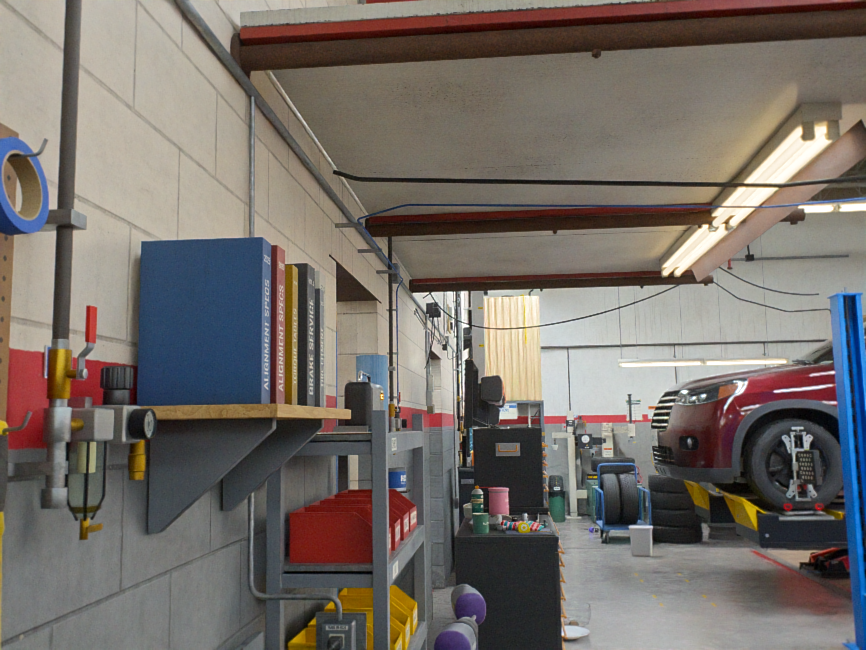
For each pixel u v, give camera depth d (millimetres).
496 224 3756
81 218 1109
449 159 3004
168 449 1457
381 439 2051
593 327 13629
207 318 1388
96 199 1305
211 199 1818
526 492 5131
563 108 2534
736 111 2582
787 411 6838
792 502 6505
